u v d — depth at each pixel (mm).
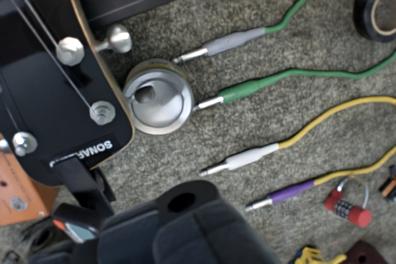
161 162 313
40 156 180
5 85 154
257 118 308
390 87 315
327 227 389
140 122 246
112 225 64
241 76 288
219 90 290
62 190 311
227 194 341
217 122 303
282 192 340
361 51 293
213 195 60
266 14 267
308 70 290
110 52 263
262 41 277
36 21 141
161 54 270
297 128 319
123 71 271
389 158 357
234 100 297
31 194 259
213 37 270
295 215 370
